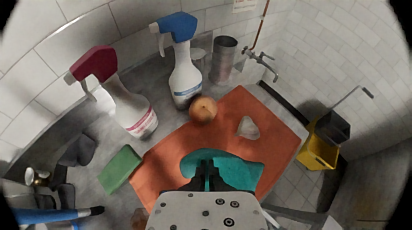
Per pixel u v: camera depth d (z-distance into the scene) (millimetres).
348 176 864
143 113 288
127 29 288
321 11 645
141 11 277
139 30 313
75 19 182
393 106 462
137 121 283
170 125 380
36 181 204
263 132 373
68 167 293
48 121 260
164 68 452
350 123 869
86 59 139
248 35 694
